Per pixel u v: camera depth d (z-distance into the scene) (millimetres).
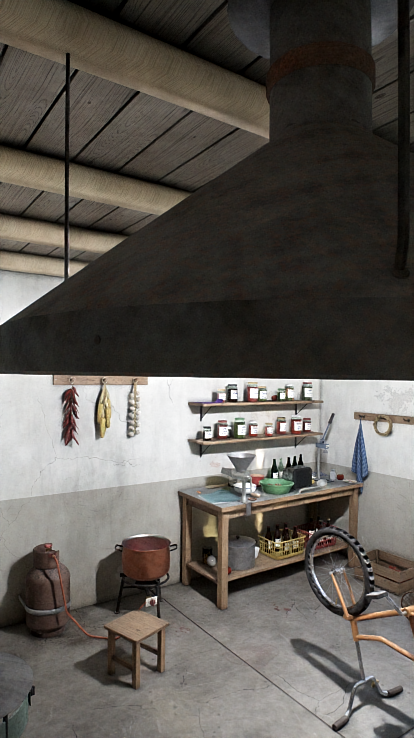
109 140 1486
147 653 3127
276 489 4097
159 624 2918
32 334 443
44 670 2918
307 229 409
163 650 2932
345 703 2651
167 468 4167
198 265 396
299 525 4732
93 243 2380
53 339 418
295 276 348
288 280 345
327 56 692
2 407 3420
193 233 462
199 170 1702
